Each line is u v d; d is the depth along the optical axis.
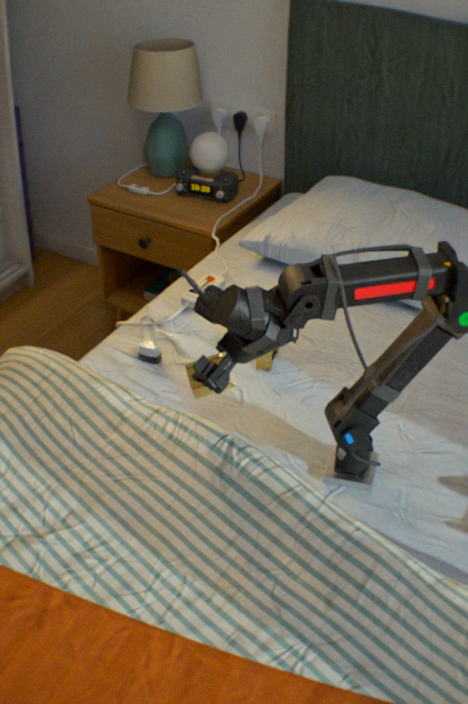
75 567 1.190
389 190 2.070
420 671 1.041
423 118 2.050
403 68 2.004
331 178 2.187
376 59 2.031
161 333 1.773
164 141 2.394
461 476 1.430
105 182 2.862
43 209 3.101
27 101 2.851
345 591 1.137
